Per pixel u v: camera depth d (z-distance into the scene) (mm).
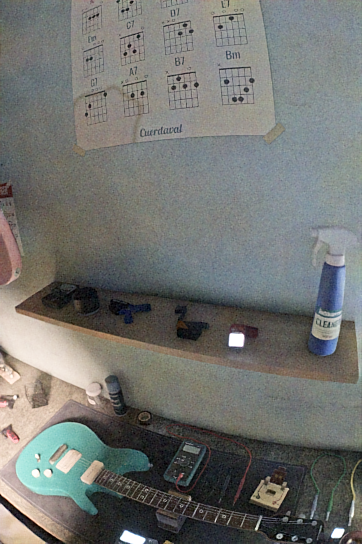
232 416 887
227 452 853
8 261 829
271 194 583
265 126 528
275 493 664
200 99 554
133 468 769
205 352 579
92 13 531
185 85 551
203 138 591
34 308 801
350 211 523
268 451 834
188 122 586
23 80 702
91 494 694
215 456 844
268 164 560
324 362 503
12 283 1111
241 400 842
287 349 556
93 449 825
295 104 483
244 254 661
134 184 703
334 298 472
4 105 771
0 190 928
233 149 576
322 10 355
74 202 802
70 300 822
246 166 580
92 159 722
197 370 862
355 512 533
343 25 353
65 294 805
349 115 445
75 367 1143
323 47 400
